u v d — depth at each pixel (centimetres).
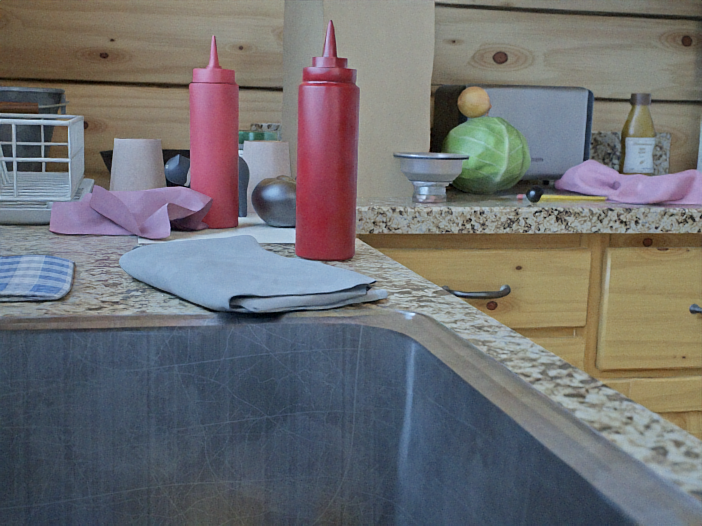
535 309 144.8
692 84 210.1
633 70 205.9
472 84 171.6
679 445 40.1
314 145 83.1
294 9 161.2
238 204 115.0
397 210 133.5
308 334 59.6
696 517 32.1
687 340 151.7
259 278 67.4
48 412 56.5
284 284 66.3
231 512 59.8
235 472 59.6
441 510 50.7
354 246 86.4
